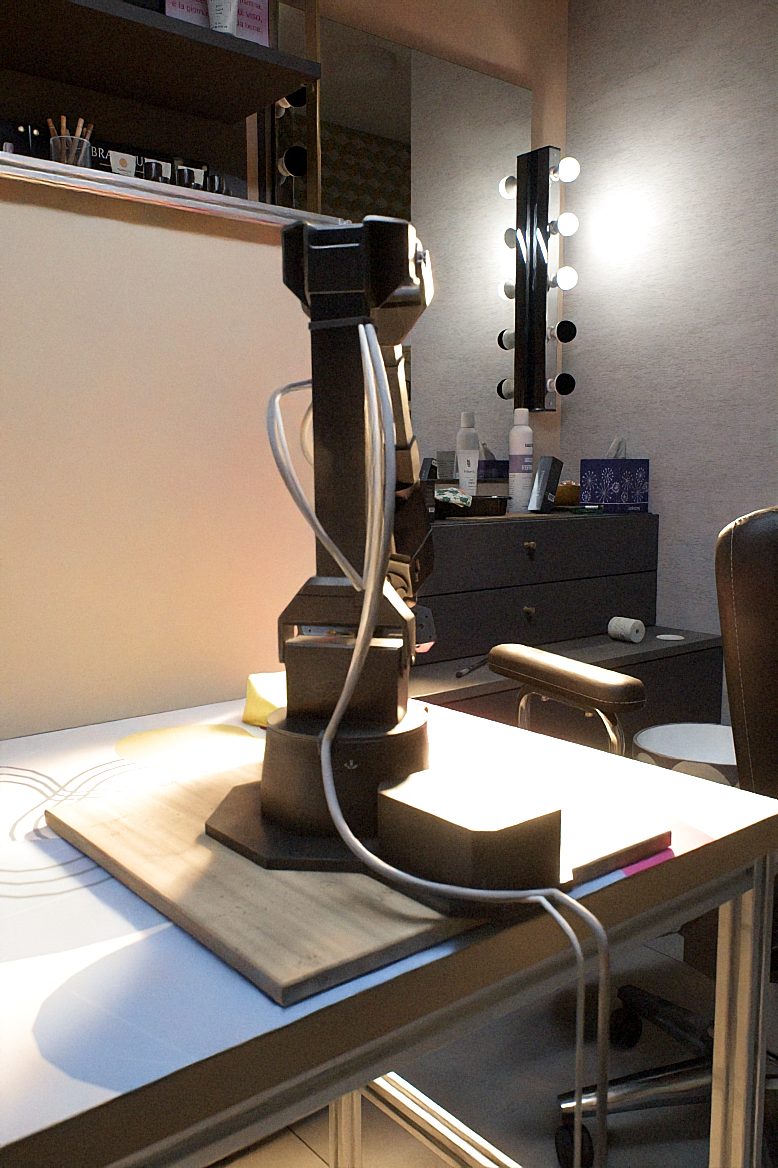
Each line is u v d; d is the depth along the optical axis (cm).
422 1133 119.7
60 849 73.9
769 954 84.7
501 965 61.0
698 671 207.3
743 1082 84.2
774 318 198.6
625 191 224.1
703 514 214.7
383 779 70.0
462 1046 170.9
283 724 72.9
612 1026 170.4
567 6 232.5
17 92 154.0
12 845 74.7
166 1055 48.0
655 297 220.0
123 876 67.3
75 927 61.3
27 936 60.2
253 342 118.4
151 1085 46.0
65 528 105.8
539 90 229.1
